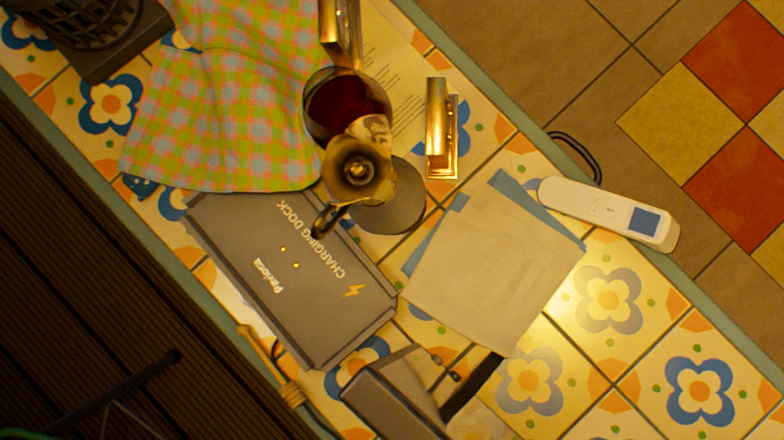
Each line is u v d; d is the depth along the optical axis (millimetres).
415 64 961
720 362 917
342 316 912
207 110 936
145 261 1755
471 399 803
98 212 1768
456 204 926
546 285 921
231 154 888
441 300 912
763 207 1764
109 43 920
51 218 1767
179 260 938
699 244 1755
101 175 951
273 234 924
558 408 912
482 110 955
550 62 1806
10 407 1719
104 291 1747
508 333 907
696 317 924
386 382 547
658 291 928
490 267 923
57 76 966
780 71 1801
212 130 917
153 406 1716
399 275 932
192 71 959
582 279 930
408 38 966
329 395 914
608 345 920
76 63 929
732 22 1816
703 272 1747
